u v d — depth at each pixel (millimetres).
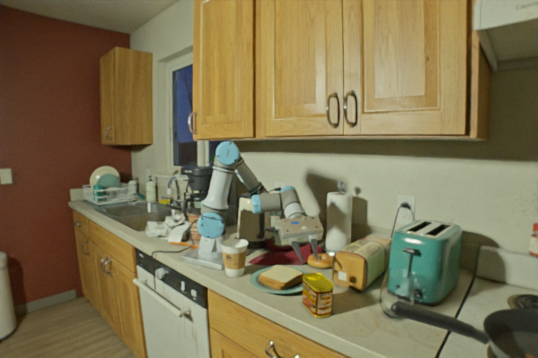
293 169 1523
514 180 892
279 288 887
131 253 1506
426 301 771
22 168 2183
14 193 2156
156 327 1417
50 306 2378
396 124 826
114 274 1752
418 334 658
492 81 906
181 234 1358
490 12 556
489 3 555
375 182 1236
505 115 892
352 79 903
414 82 779
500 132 907
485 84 806
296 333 789
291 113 1084
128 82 2297
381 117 854
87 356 1800
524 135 862
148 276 1403
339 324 719
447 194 1044
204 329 1106
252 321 899
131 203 2249
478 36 614
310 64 1001
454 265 830
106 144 2454
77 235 2321
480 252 926
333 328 703
